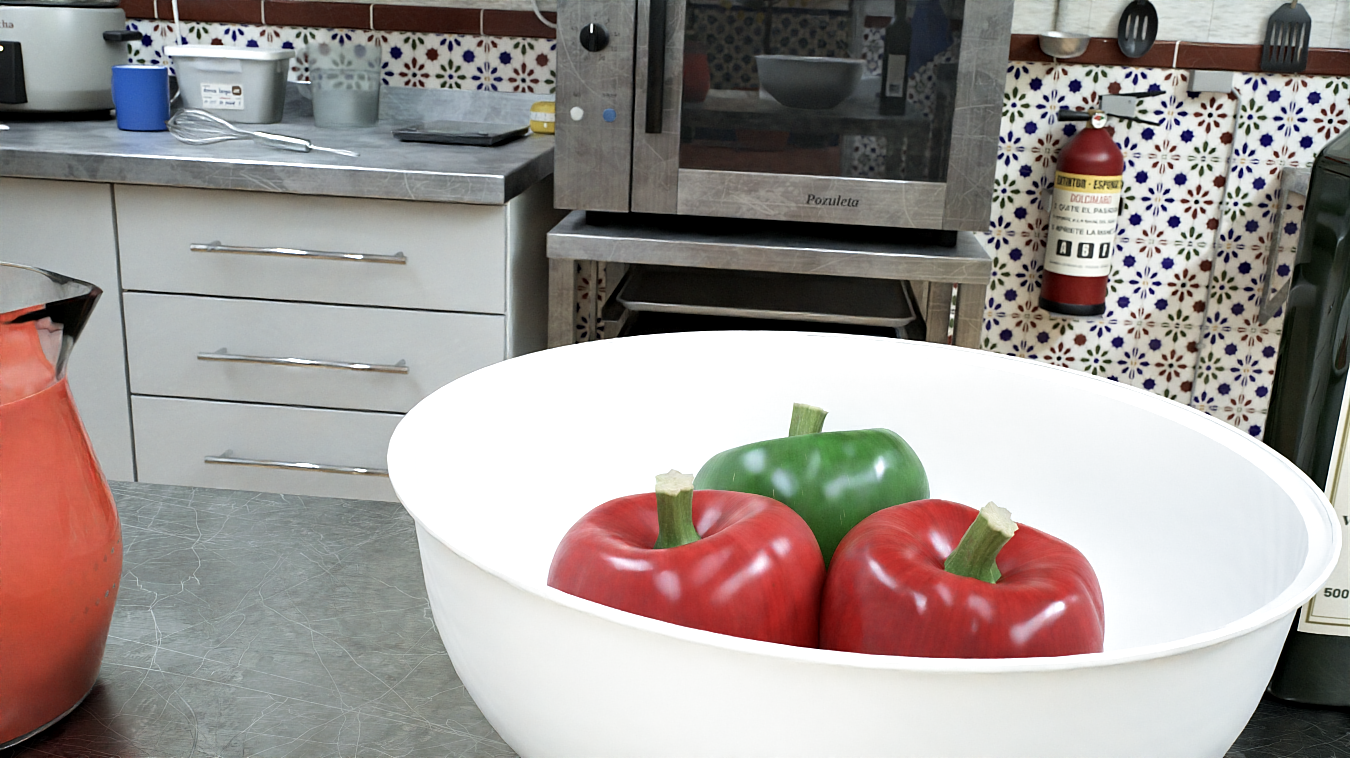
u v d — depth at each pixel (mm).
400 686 451
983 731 265
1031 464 470
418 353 1824
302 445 1881
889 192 1722
